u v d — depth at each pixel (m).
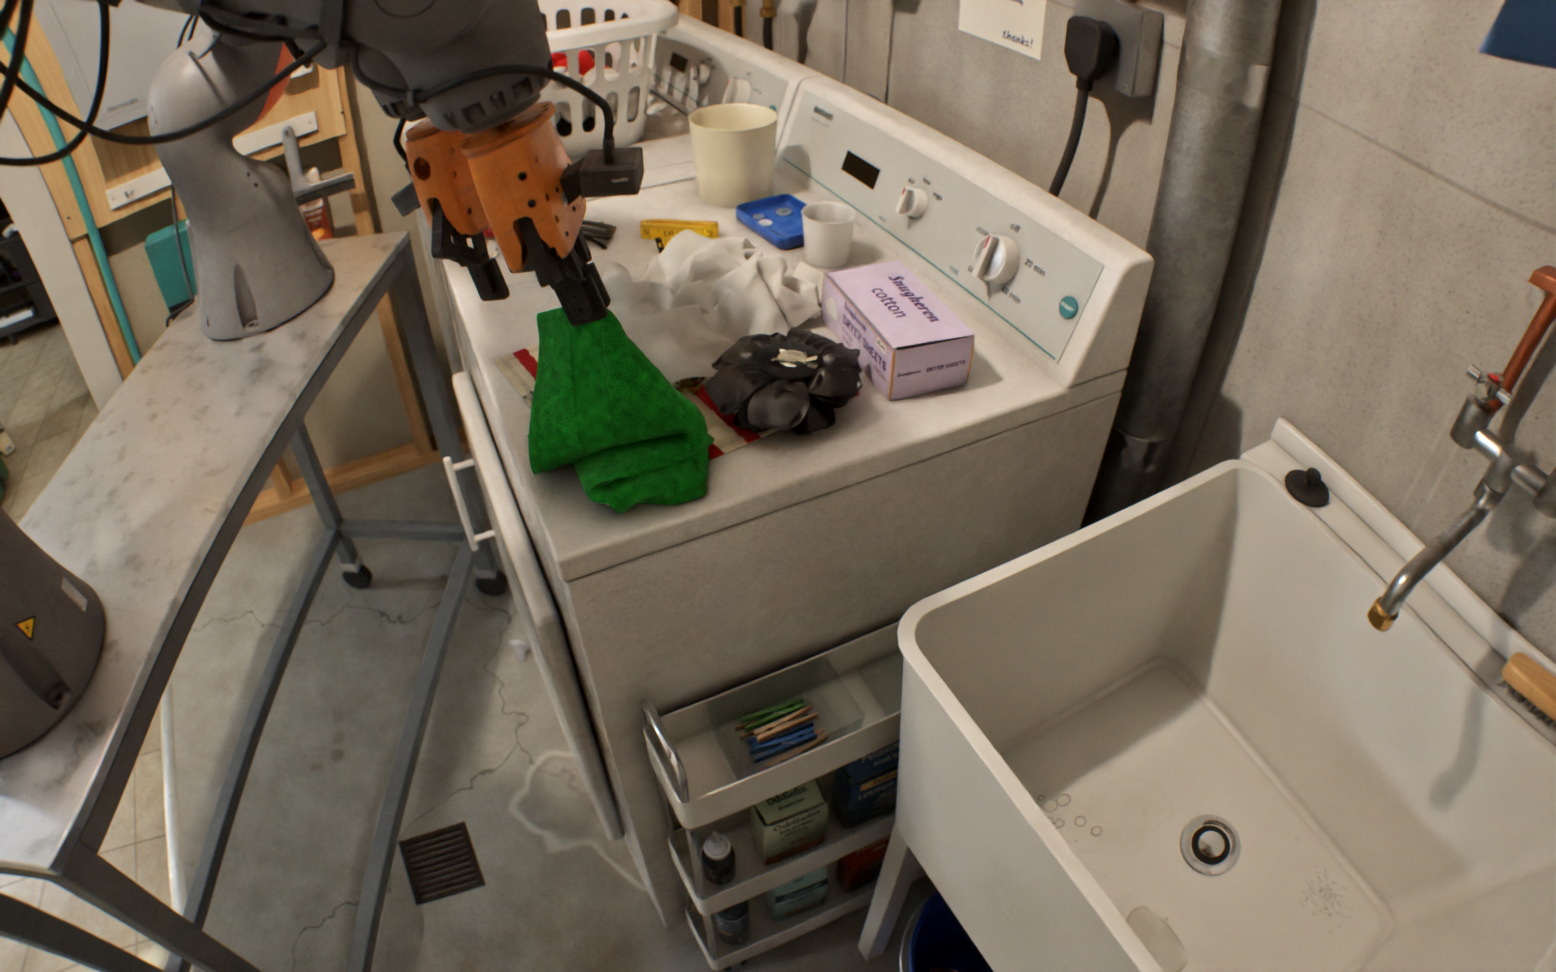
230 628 1.748
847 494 0.800
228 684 1.628
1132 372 0.991
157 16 1.109
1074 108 1.059
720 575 0.789
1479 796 0.620
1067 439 0.916
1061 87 1.065
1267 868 0.803
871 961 1.256
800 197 1.216
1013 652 0.839
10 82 0.410
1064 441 0.916
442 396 1.498
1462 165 0.580
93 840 0.533
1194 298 0.889
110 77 1.125
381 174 1.740
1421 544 0.722
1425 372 0.693
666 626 0.799
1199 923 0.765
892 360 0.811
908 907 1.329
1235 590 0.922
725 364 0.833
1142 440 1.030
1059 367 0.867
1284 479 0.846
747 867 1.067
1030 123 1.150
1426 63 0.575
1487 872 0.611
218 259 1.014
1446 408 0.677
